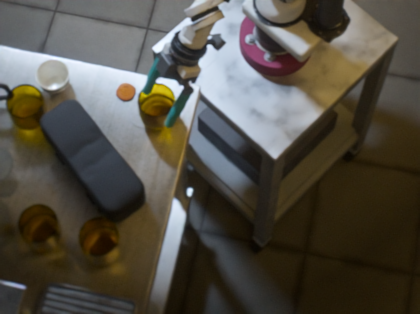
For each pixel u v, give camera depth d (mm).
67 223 2054
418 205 2934
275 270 2854
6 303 1865
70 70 2224
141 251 2021
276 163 2283
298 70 2354
